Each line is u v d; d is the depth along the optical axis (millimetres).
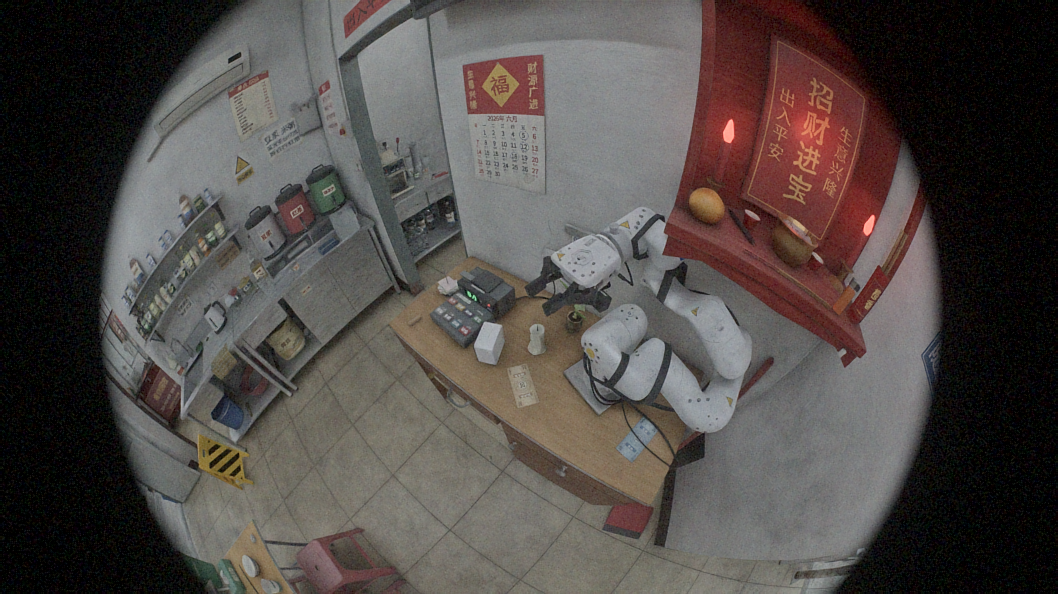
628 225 467
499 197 910
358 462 1356
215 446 851
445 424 1569
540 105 567
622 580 843
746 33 140
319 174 1425
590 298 440
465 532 1114
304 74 931
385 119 1817
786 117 209
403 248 1984
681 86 338
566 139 609
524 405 783
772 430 532
